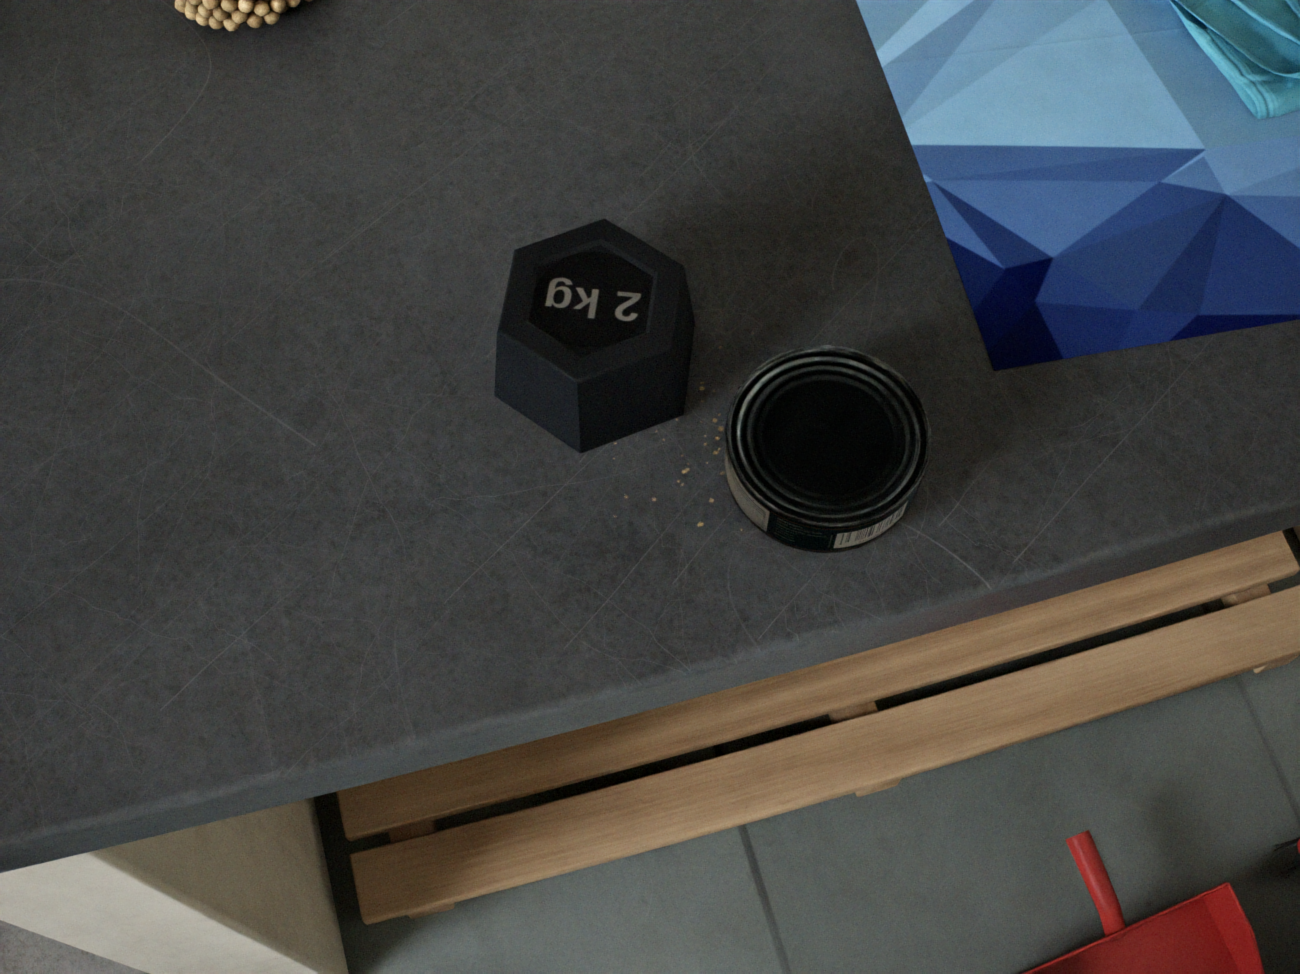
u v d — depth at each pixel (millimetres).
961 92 698
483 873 1309
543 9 728
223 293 649
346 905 1342
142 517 596
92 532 593
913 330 634
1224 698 1425
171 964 1004
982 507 594
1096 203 666
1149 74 704
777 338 633
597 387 573
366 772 564
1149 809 1374
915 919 1330
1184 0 707
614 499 598
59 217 671
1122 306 639
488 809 1385
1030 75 704
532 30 721
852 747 1361
